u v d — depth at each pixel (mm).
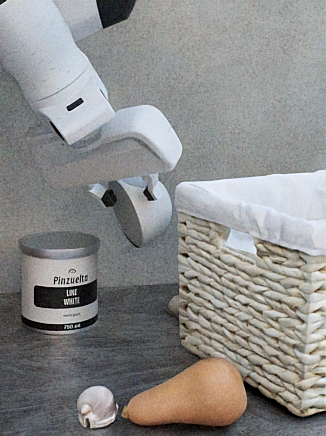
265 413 782
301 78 1234
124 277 1223
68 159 962
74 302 987
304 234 716
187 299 937
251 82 1213
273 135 1241
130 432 735
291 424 759
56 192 1166
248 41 1198
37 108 880
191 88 1189
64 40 848
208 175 1226
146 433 734
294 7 1207
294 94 1237
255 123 1229
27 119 1133
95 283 1015
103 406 747
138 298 1150
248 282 814
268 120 1234
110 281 1218
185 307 956
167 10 1155
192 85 1189
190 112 1197
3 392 816
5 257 1165
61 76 854
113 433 733
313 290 727
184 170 1213
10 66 849
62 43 845
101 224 1195
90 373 872
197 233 895
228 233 862
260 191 974
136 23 1147
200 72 1188
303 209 998
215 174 1228
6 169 1139
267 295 785
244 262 816
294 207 996
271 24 1203
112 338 983
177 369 889
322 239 711
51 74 851
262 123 1232
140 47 1155
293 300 748
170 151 895
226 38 1188
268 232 762
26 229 1165
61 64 852
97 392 753
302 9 1211
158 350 946
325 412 786
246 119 1224
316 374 761
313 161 1270
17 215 1157
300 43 1222
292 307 750
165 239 1228
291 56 1222
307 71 1235
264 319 799
